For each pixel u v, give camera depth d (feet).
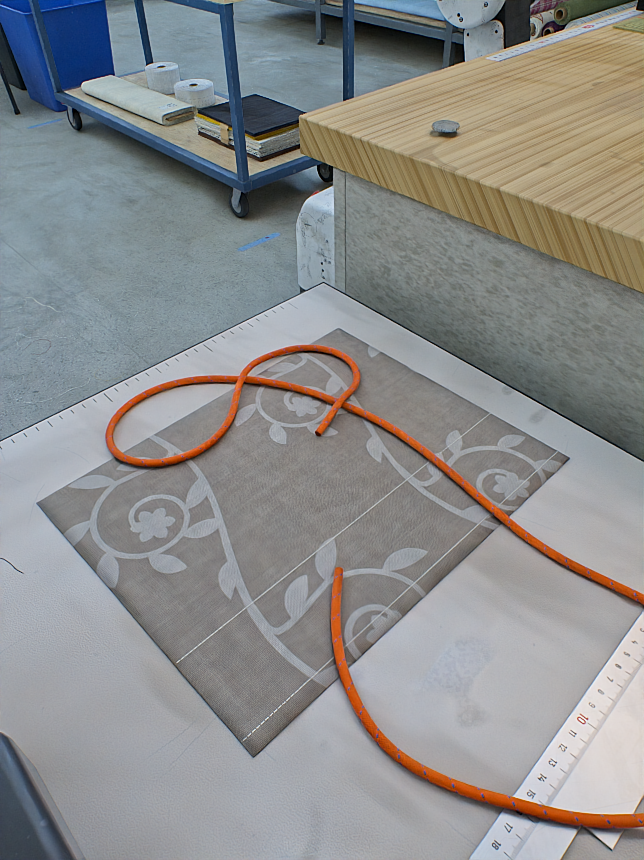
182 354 1.944
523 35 4.580
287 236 7.768
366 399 1.769
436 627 1.279
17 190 8.933
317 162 8.112
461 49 13.429
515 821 1.028
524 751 1.108
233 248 7.591
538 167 1.725
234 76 6.802
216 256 7.465
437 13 11.920
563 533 1.434
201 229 7.956
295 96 11.526
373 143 1.886
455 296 1.972
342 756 1.110
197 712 1.171
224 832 1.032
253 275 7.139
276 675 1.213
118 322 6.548
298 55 13.426
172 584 1.362
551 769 1.081
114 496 1.542
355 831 1.028
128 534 1.459
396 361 1.887
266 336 1.999
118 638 1.280
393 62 12.882
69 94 10.111
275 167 7.833
